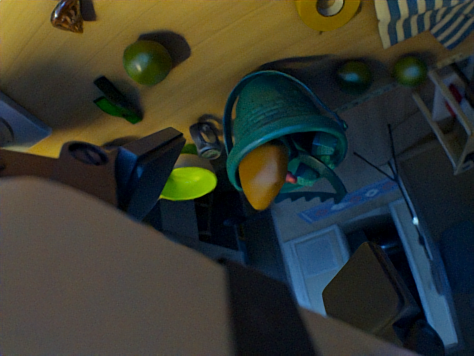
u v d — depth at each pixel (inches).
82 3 11.60
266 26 15.11
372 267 3.52
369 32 16.15
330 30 15.83
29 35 12.09
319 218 163.55
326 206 147.51
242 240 127.38
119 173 2.52
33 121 16.88
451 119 91.98
